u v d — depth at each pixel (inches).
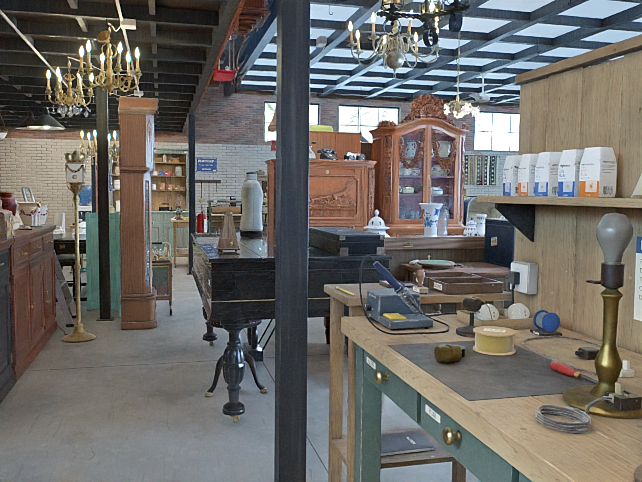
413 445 82.08
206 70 233.54
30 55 226.58
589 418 39.15
